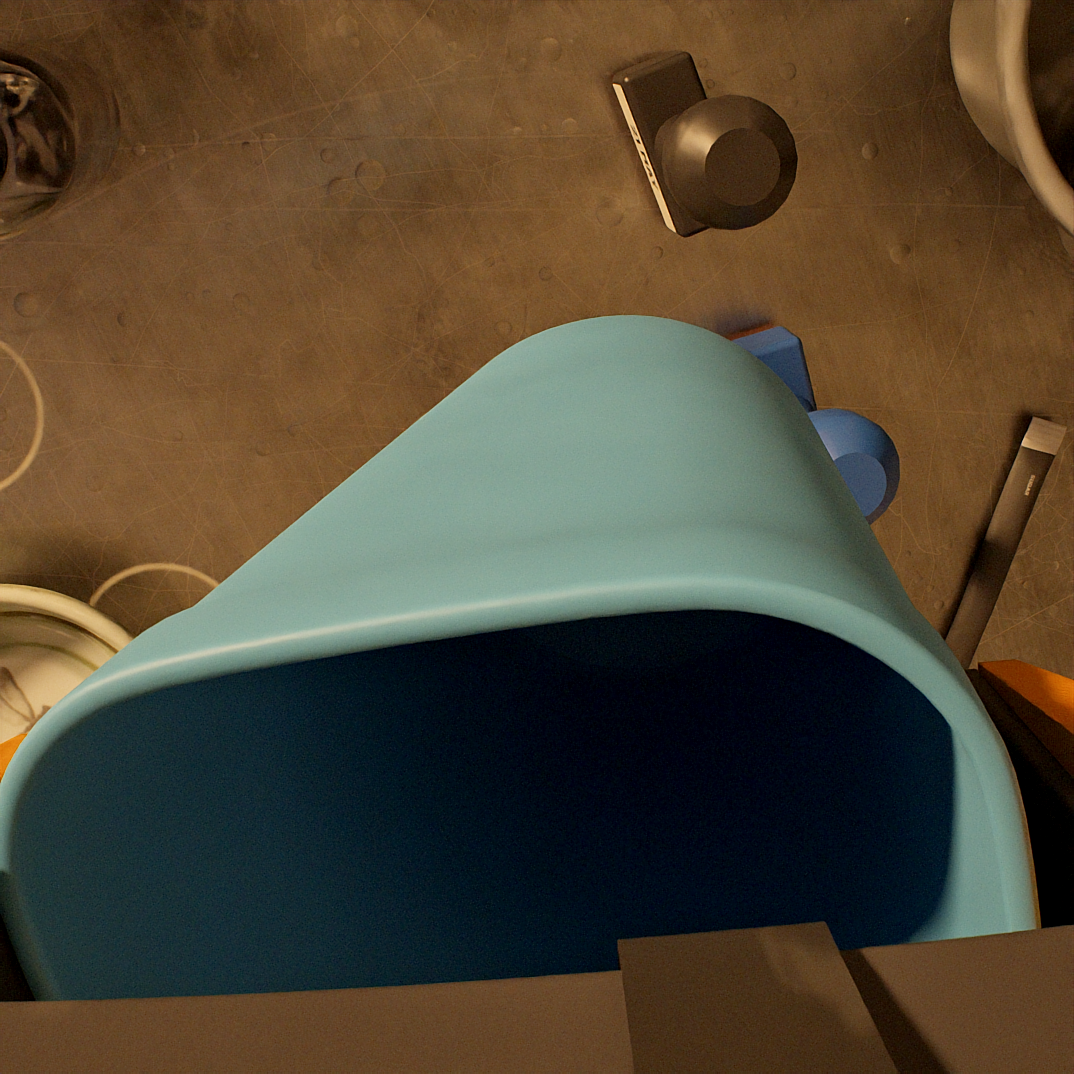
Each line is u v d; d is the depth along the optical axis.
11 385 0.351
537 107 0.345
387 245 0.352
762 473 0.099
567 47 0.341
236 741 0.117
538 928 0.143
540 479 0.098
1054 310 0.381
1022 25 0.258
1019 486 0.391
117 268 0.345
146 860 0.102
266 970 0.117
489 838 0.152
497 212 0.353
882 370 0.381
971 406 0.388
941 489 0.395
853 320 0.375
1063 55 0.351
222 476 0.367
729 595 0.072
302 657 0.077
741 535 0.079
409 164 0.346
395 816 0.145
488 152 0.347
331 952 0.127
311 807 0.130
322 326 0.357
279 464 0.368
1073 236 0.276
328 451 0.368
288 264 0.350
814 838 0.141
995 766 0.074
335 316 0.356
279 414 0.363
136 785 0.101
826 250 0.367
